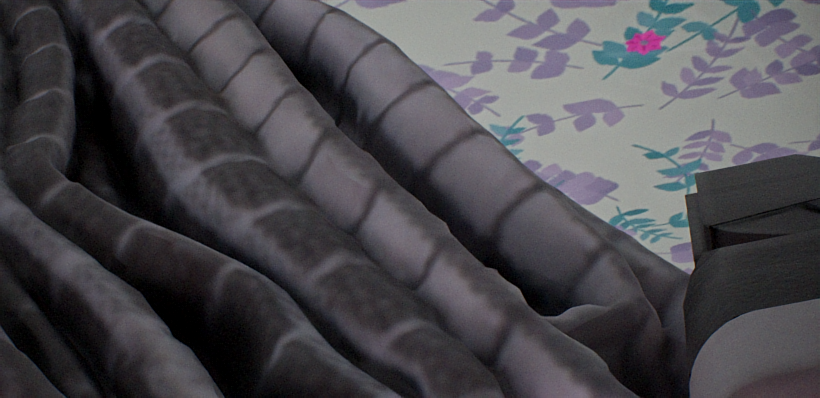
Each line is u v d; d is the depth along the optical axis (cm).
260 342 10.8
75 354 10.3
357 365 10.6
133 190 14.1
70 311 10.8
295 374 10.3
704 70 48.5
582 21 45.4
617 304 11.4
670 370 11.7
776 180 8.9
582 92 49.6
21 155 12.6
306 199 12.5
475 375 10.0
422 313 10.9
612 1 44.4
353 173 12.3
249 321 10.9
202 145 13.1
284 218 11.9
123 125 14.2
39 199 12.2
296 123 13.2
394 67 14.3
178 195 12.8
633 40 46.6
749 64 48.1
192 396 9.5
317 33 15.4
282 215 12.0
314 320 11.1
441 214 13.2
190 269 11.3
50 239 11.2
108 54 14.9
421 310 10.9
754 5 44.7
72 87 14.4
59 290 10.9
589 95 49.9
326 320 11.1
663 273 12.2
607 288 11.7
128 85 14.3
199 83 14.1
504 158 12.9
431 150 13.3
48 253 11.0
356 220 12.2
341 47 14.9
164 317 11.5
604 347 11.3
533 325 10.6
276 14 15.9
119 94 14.4
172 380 9.7
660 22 45.6
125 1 15.5
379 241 11.8
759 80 49.2
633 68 48.2
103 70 14.9
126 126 14.1
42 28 15.1
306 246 11.5
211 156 13.0
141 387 9.8
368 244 11.9
